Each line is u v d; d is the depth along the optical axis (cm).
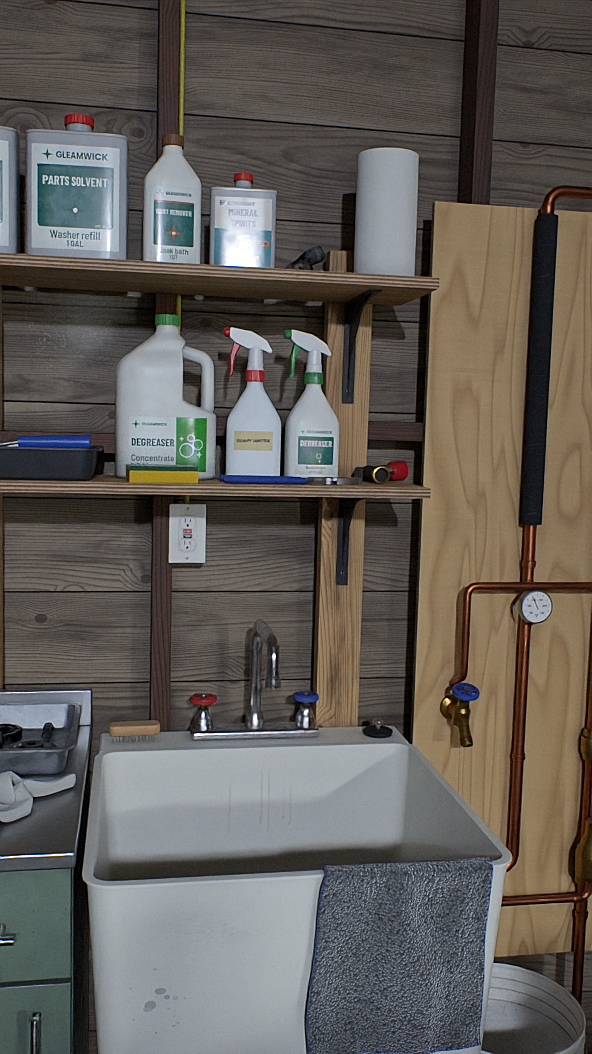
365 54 189.3
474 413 189.6
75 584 190.5
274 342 192.2
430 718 194.9
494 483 191.9
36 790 144.9
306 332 193.1
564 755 200.9
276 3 185.3
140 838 176.0
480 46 184.1
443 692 194.8
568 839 203.1
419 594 191.7
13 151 158.5
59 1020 132.4
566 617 197.7
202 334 189.6
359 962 130.9
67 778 148.9
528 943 204.1
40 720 178.6
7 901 129.4
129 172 184.0
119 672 193.8
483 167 186.7
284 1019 131.8
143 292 177.8
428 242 195.4
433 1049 133.7
